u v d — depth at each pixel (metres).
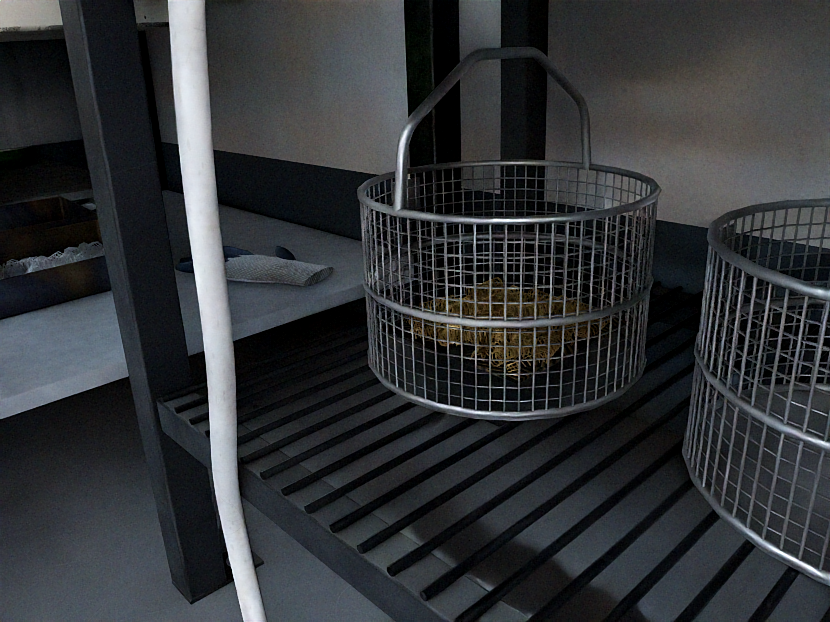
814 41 0.648
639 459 0.830
